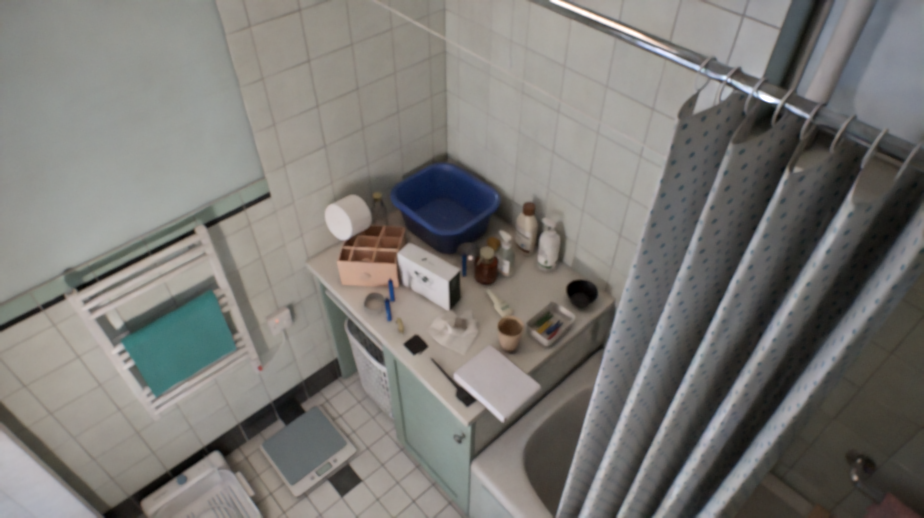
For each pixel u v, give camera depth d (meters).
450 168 2.363
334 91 1.888
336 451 2.498
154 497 2.258
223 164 1.764
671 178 0.871
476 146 2.262
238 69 1.627
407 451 2.531
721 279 1.043
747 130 0.845
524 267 2.181
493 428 1.923
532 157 2.049
